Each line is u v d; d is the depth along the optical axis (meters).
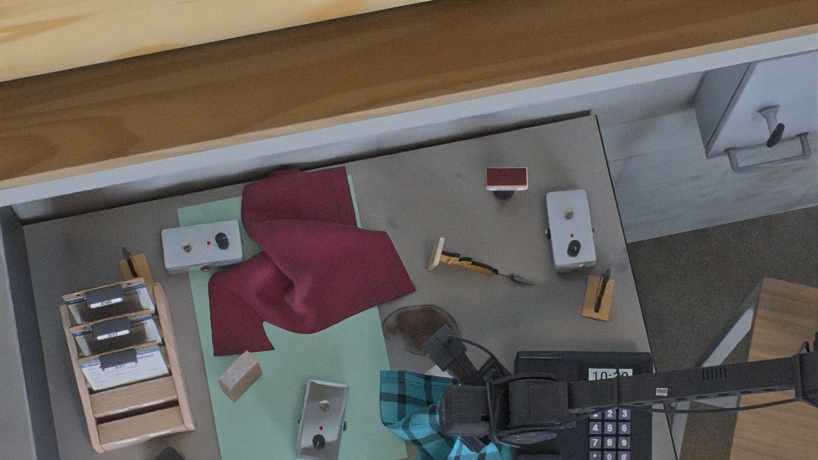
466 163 2.885
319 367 2.805
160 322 2.712
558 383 2.398
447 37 1.194
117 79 1.185
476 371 2.546
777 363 2.278
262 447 2.776
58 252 2.846
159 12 1.129
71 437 2.780
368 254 2.839
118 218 2.860
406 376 2.780
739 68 2.644
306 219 2.848
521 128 2.935
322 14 1.183
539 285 2.841
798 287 2.811
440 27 1.195
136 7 1.115
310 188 2.863
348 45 1.192
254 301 2.816
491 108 1.240
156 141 1.176
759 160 3.401
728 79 2.718
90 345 2.674
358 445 2.778
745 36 1.195
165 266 2.807
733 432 2.761
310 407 2.755
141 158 1.181
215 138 1.176
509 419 2.461
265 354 2.809
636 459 2.745
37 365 2.725
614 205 2.871
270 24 1.182
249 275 2.811
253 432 2.781
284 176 2.856
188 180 2.846
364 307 2.824
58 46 1.147
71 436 2.781
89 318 2.688
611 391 2.373
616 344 2.820
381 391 2.795
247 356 2.709
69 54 1.162
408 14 1.197
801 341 2.791
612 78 1.231
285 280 2.831
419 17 1.197
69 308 2.636
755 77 2.599
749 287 3.789
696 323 3.770
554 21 1.197
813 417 2.765
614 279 2.844
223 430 2.781
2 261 2.596
